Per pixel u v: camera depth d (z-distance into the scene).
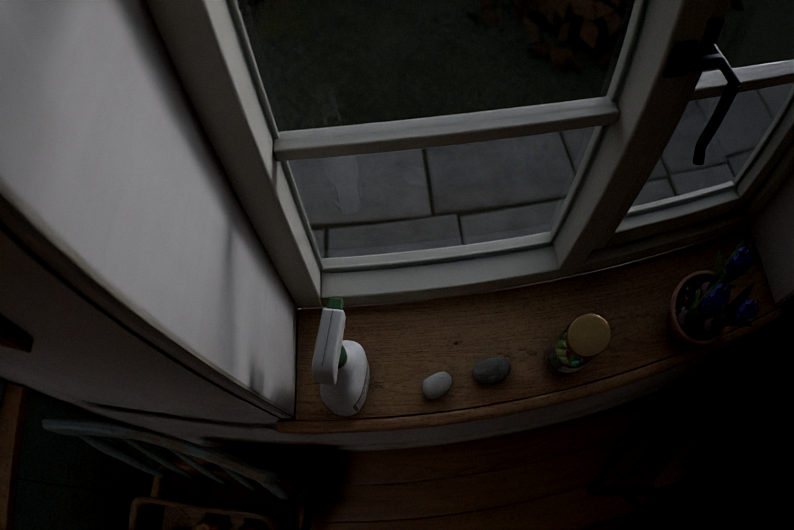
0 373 0.696
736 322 0.453
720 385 1.056
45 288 0.253
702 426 0.724
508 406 0.588
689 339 0.518
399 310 0.745
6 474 0.592
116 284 0.262
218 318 0.418
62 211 0.224
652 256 0.726
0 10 0.191
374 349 0.703
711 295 0.467
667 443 0.989
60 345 0.371
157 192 0.340
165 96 0.376
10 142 0.191
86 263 0.237
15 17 0.202
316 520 1.102
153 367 0.386
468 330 0.696
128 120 0.311
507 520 0.981
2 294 0.279
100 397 0.654
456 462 1.186
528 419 1.004
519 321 0.687
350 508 1.123
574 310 0.675
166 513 0.838
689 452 0.685
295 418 0.635
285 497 0.835
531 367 0.625
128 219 0.292
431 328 0.712
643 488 0.671
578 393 0.571
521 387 0.606
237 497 0.881
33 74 0.214
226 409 0.578
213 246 0.438
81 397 0.714
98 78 0.278
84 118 0.258
